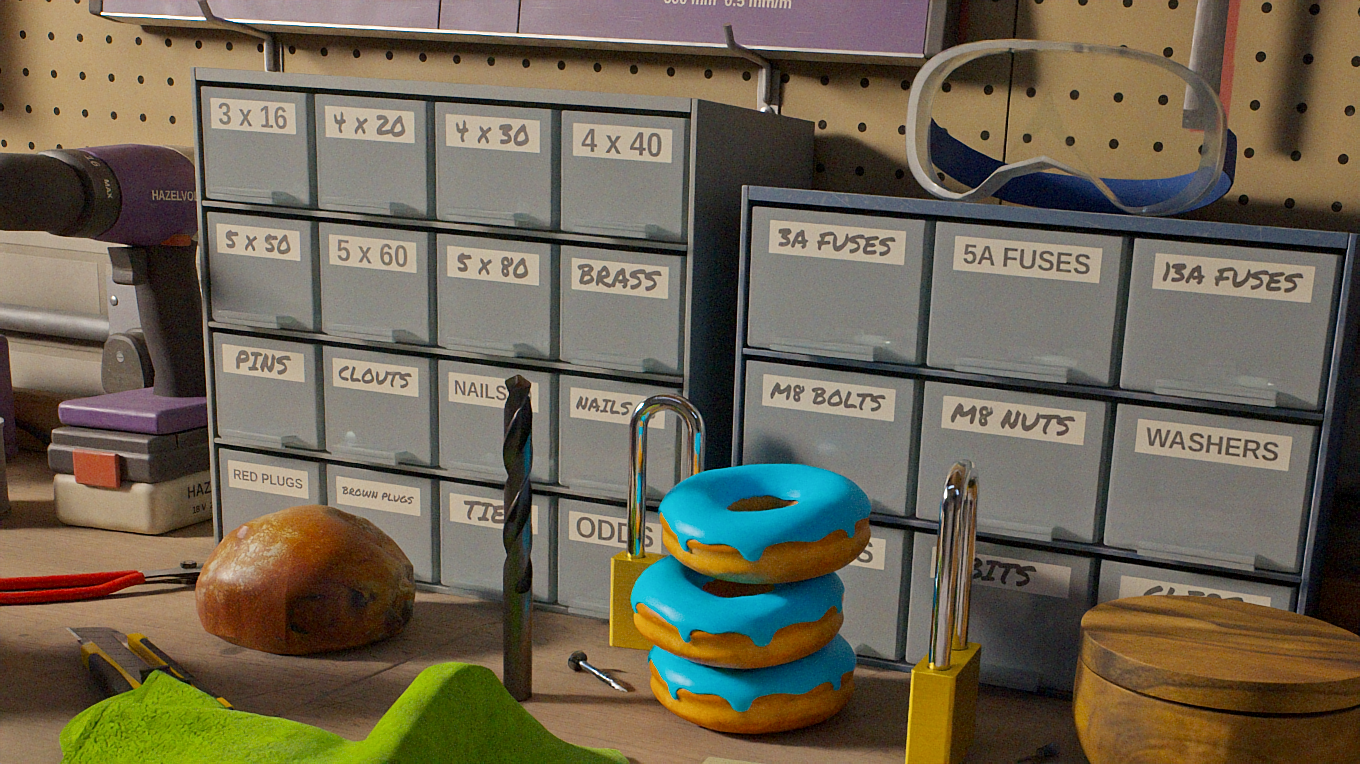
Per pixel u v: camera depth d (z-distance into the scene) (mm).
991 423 695
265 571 683
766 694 621
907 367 702
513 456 632
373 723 616
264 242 793
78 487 874
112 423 872
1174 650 578
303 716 618
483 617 773
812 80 848
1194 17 779
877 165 847
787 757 615
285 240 789
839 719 664
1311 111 772
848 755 622
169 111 982
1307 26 764
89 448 869
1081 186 805
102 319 1045
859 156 849
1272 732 550
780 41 815
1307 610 686
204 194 801
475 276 759
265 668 671
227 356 816
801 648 620
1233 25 774
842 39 805
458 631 746
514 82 903
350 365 794
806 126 831
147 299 892
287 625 681
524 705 651
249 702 629
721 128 730
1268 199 788
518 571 639
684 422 715
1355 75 762
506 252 751
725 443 788
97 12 943
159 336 902
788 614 612
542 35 856
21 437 1086
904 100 834
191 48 966
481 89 735
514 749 551
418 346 779
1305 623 637
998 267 678
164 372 915
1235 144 718
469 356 771
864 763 615
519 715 560
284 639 684
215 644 698
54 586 762
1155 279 656
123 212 833
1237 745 550
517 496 630
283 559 687
